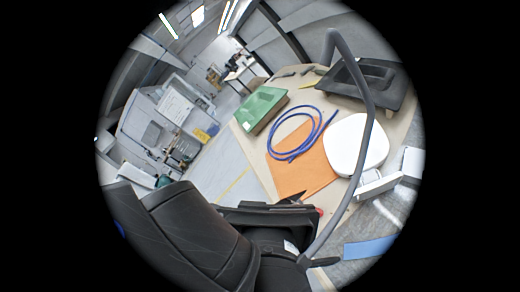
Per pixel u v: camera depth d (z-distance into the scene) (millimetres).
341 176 255
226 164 2433
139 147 3526
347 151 252
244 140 640
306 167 334
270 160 441
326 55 62
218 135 3643
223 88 8904
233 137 2867
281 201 199
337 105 369
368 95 69
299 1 332
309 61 696
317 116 401
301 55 663
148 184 1153
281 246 73
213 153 3177
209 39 7236
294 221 104
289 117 503
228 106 4706
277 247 71
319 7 283
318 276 160
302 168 341
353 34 317
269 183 393
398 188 152
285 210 122
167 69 7099
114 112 3462
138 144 3469
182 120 3508
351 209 206
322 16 317
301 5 349
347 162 241
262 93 704
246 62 2060
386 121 230
